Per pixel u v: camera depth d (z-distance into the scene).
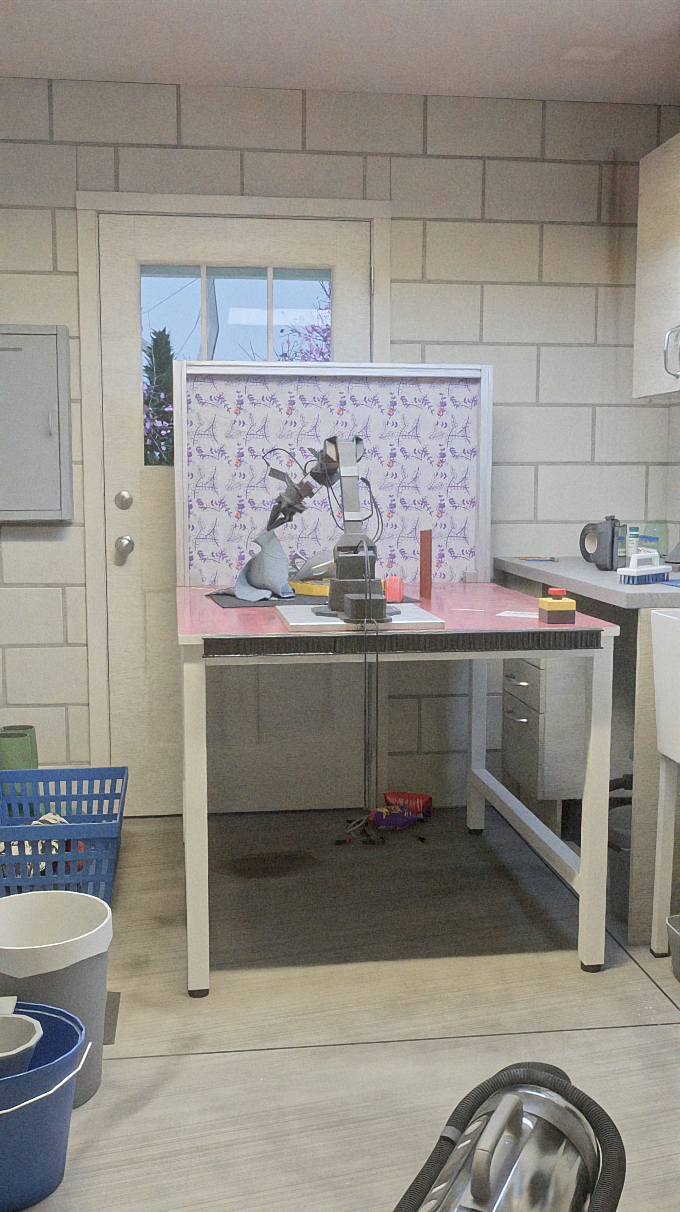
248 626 2.573
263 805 3.927
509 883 3.266
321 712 3.919
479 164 3.765
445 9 3.038
